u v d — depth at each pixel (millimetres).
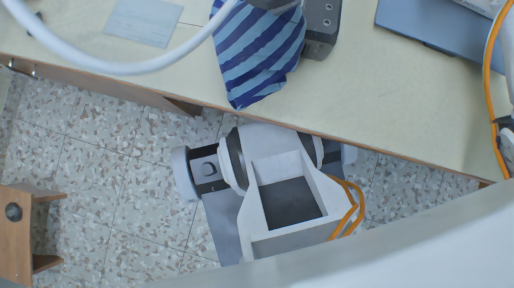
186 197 1050
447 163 465
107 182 1221
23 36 488
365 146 470
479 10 436
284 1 223
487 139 468
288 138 602
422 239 70
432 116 472
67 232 1205
